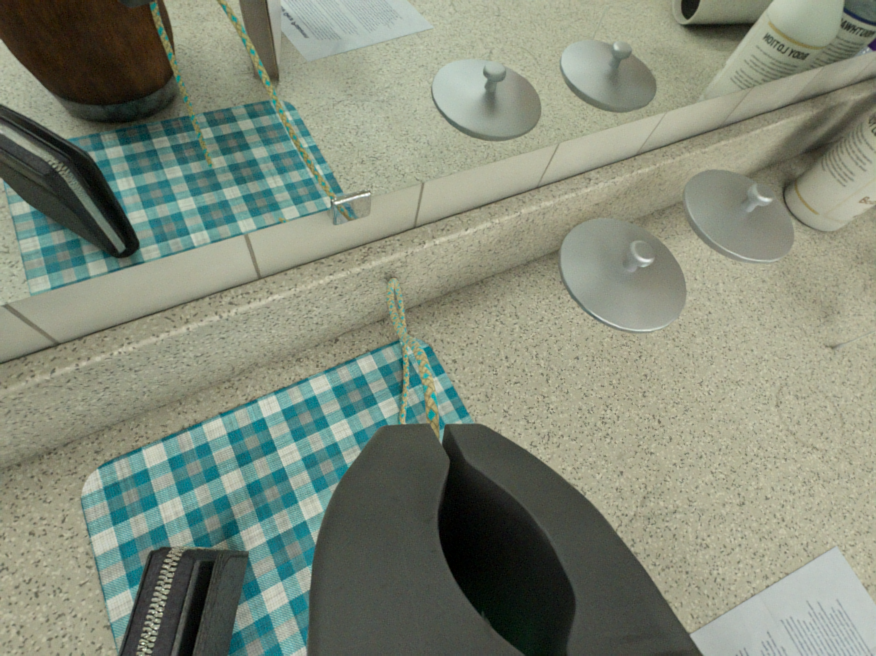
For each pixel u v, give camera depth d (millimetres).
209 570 228
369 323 377
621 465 363
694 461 375
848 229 540
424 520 95
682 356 419
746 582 339
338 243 297
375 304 353
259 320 291
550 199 354
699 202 350
